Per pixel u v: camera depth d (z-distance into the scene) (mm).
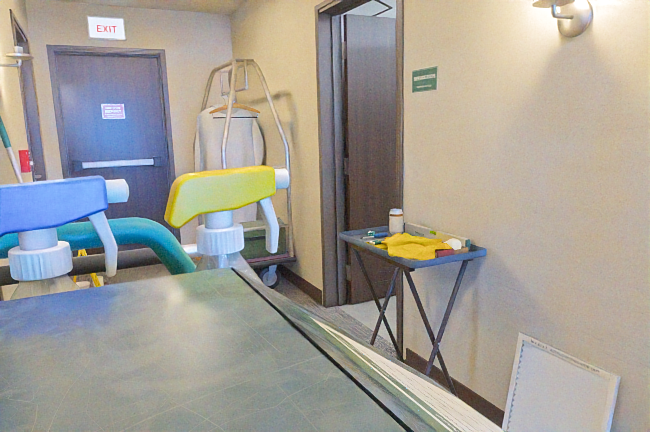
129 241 397
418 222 2434
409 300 2577
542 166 1734
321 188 3390
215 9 4722
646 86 1388
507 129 1860
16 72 3047
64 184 312
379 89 3394
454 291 2035
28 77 3938
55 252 313
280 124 3661
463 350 2226
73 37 4375
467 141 2061
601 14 1484
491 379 2081
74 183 314
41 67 4302
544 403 1772
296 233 3932
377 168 3485
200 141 4188
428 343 2464
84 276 4475
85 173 4664
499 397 2049
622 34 1433
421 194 2387
